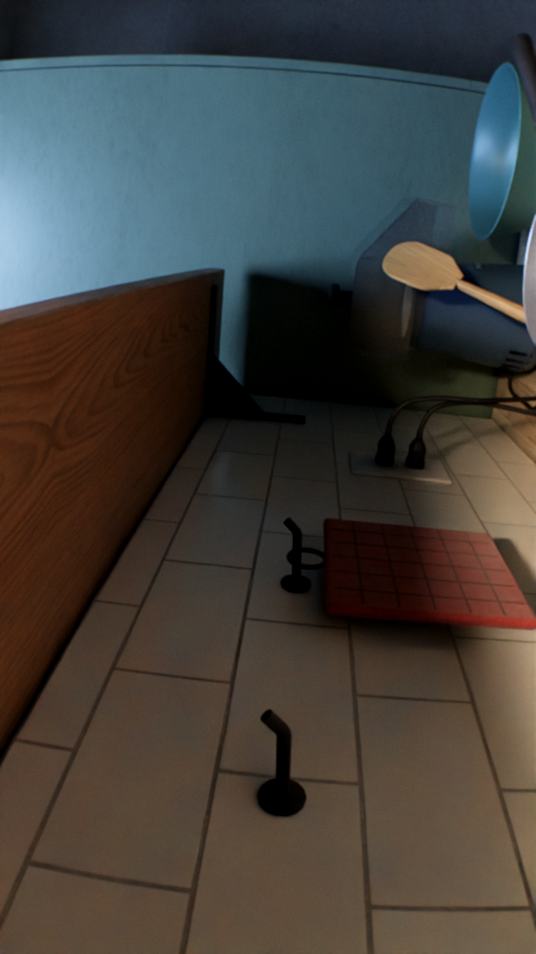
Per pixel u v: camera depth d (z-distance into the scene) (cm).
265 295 107.0
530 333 55.0
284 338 109.5
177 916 23.5
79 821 27.6
